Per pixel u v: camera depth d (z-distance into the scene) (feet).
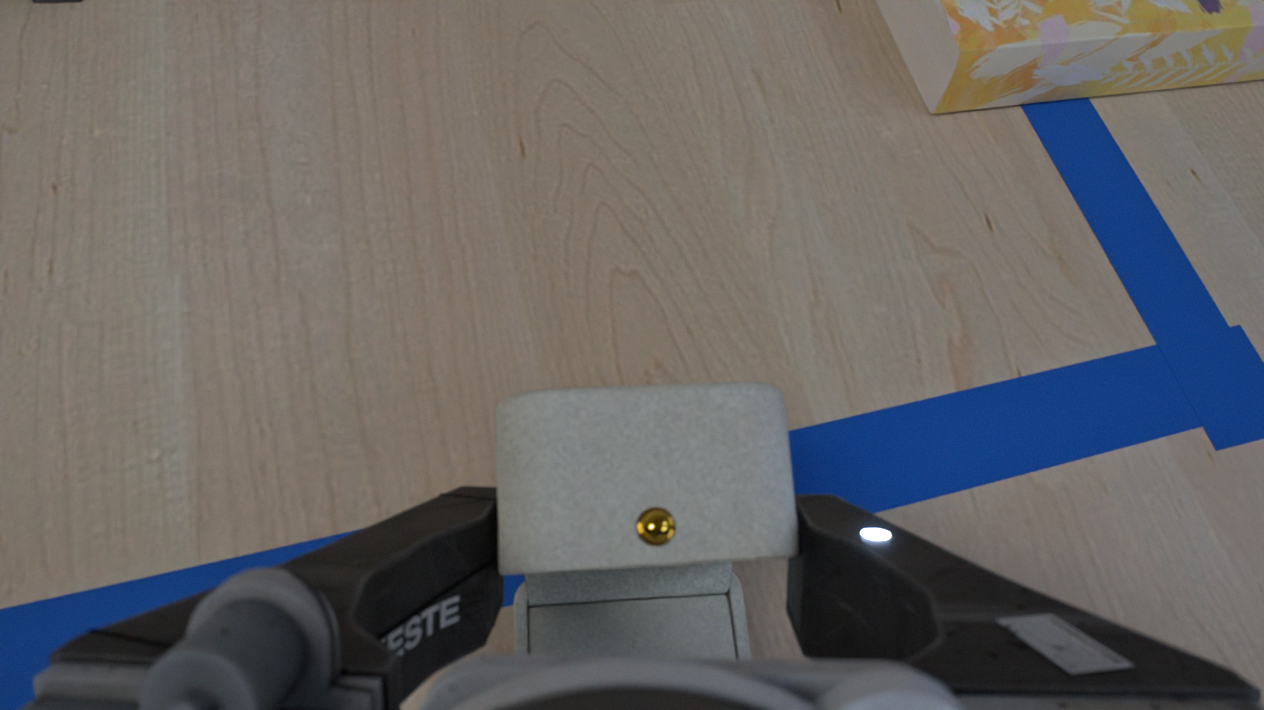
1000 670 0.324
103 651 0.326
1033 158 0.974
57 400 0.766
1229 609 0.750
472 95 0.960
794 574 0.539
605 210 0.900
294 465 0.755
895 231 0.914
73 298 0.814
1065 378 0.846
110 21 0.977
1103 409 0.833
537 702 0.213
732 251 0.888
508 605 0.712
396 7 1.015
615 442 0.490
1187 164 0.988
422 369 0.805
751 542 0.482
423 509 0.518
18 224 0.847
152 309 0.814
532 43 1.002
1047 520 0.778
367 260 0.854
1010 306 0.880
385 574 0.426
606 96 0.972
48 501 0.725
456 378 0.803
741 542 0.482
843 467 0.788
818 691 0.245
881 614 0.443
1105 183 0.964
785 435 0.516
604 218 0.896
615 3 1.041
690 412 0.498
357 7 1.011
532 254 0.870
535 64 0.987
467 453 0.770
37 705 0.302
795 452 0.791
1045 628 0.358
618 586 0.658
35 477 0.733
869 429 0.806
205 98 0.934
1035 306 0.883
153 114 0.920
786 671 0.247
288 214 0.873
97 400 0.769
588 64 0.992
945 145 0.974
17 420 0.755
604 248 0.879
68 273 0.825
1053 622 0.364
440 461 0.765
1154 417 0.832
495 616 0.546
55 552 0.706
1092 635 0.353
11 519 0.716
